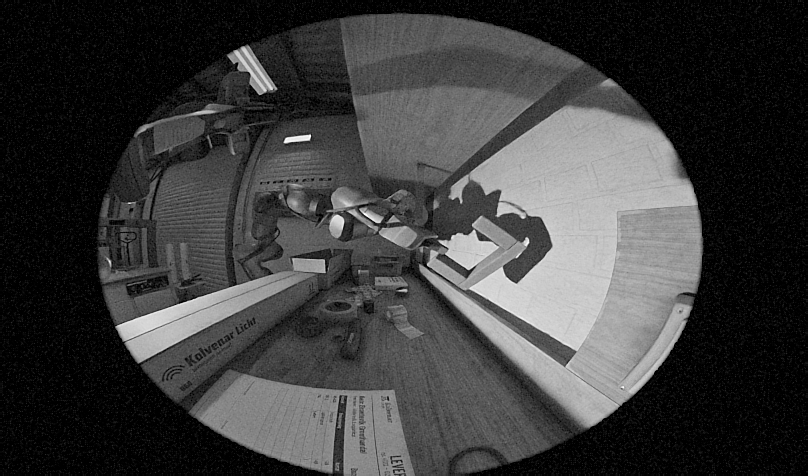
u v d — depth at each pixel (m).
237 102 0.089
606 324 0.083
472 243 0.542
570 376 0.086
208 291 1.274
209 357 0.112
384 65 0.099
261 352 0.206
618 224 0.089
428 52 0.069
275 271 1.423
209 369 0.097
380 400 0.144
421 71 0.110
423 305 0.563
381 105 0.200
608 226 0.128
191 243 1.219
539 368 0.140
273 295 0.340
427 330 0.382
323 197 0.476
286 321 0.355
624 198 0.096
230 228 1.287
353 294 0.646
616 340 0.062
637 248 0.068
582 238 0.173
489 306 0.403
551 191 0.227
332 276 0.756
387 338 0.338
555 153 0.191
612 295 0.088
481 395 0.143
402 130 0.287
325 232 1.448
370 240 1.492
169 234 1.135
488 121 0.217
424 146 0.356
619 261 0.087
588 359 0.080
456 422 0.094
